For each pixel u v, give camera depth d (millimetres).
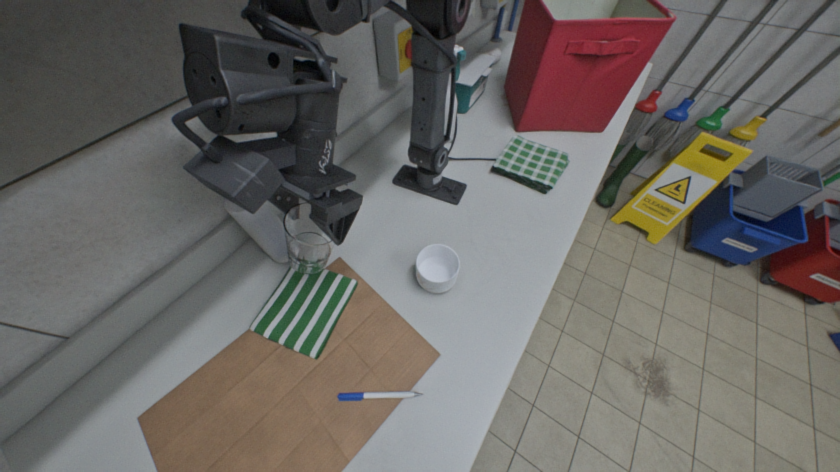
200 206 529
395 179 720
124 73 365
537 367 1295
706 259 1588
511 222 645
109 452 421
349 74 674
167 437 426
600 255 1620
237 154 242
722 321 1391
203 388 462
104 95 359
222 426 432
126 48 356
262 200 252
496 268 579
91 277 440
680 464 1088
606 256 1616
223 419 437
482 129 846
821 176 1318
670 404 1200
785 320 1386
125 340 512
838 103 1260
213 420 437
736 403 1196
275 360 484
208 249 563
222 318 534
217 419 437
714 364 1283
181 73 413
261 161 237
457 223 648
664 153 1784
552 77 694
